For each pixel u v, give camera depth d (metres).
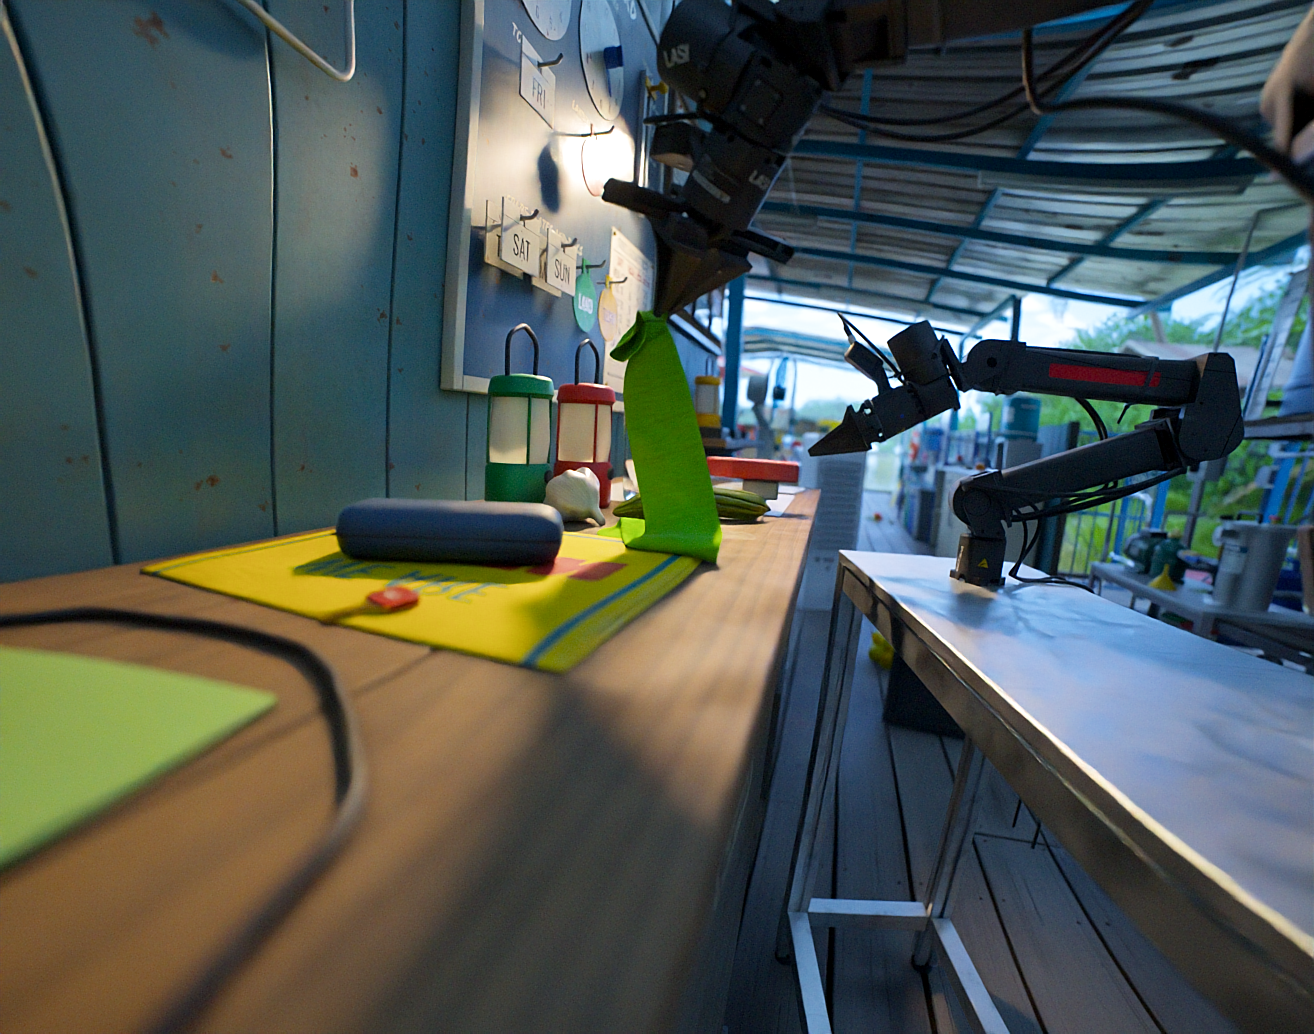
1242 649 2.959
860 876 1.242
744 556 0.483
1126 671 0.414
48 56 0.291
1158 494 3.860
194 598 0.281
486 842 0.129
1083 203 3.236
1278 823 0.239
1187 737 0.311
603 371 1.059
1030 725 0.332
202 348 0.373
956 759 1.758
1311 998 0.184
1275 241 3.346
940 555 4.753
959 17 0.294
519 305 0.756
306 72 0.416
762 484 0.789
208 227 0.363
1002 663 0.428
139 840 0.115
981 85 2.434
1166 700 0.362
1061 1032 0.880
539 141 0.736
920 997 0.926
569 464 0.708
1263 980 0.194
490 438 0.622
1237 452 7.976
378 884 0.111
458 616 0.279
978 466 4.089
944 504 4.790
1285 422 2.025
